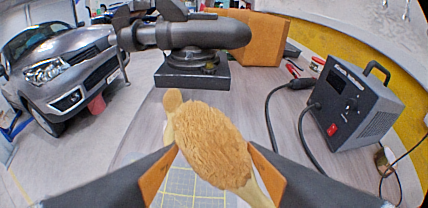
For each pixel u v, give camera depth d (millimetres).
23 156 668
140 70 2467
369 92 138
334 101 244
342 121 214
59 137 1109
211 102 378
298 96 423
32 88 539
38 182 574
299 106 379
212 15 349
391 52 155
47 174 702
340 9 393
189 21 359
